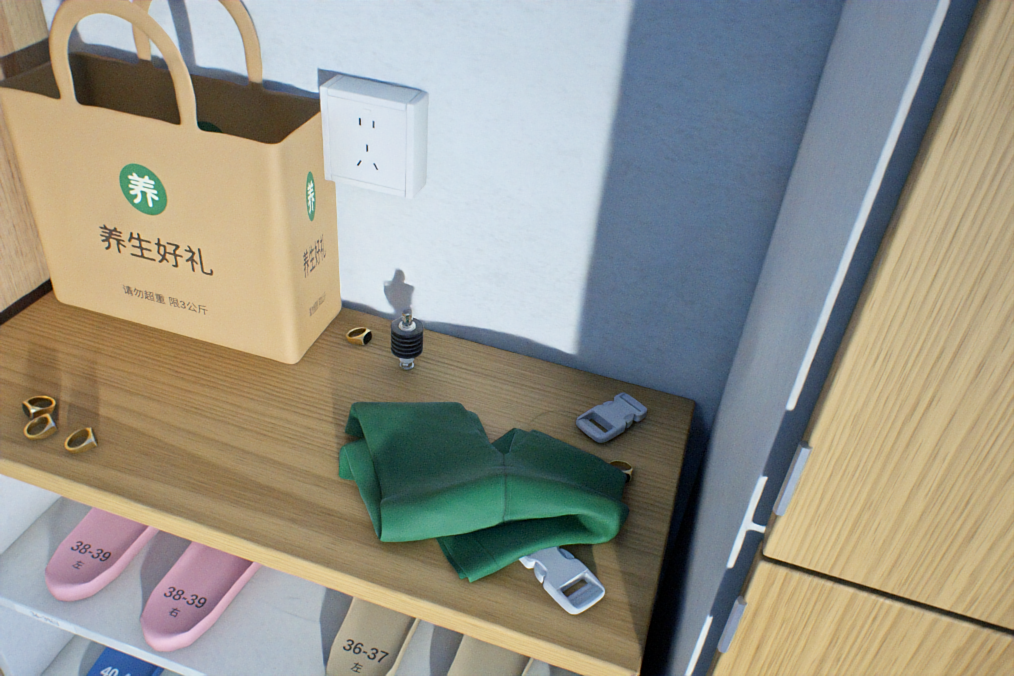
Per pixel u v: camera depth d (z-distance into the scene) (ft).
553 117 2.236
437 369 2.598
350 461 2.187
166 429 2.298
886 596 1.222
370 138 2.325
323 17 2.288
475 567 1.964
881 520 1.140
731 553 1.347
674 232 2.310
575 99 2.189
